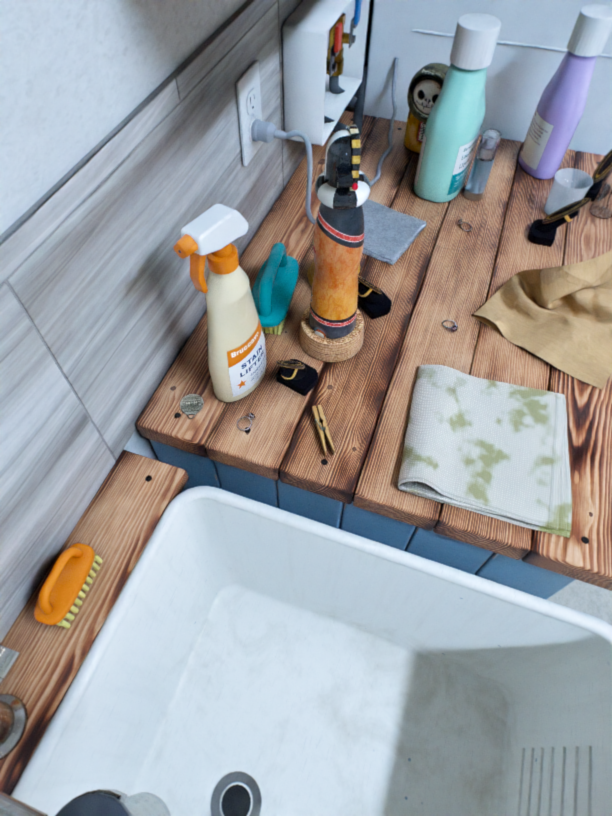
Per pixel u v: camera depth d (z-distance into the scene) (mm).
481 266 856
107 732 615
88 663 539
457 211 939
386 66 1076
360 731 789
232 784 753
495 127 1096
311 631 867
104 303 555
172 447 731
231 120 713
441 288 827
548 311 761
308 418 689
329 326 704
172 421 687
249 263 862
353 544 611
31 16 392
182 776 759
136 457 678
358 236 598
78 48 442
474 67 797
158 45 540
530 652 677
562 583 647
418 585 635
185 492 647
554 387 717
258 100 762
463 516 611
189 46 592
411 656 846
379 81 1103
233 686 822
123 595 577
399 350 758
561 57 969
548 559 588
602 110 1011
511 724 776
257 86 746
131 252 575
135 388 667
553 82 901
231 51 663
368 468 647
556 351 737
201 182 681
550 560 588
